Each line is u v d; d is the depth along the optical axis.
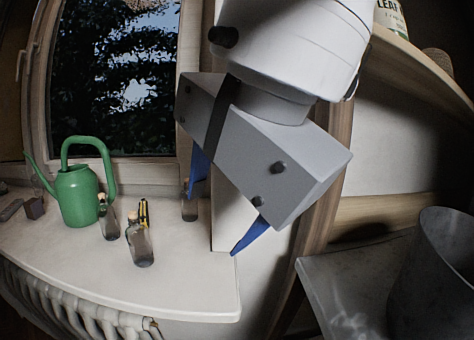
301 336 0.493
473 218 0.095
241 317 0.416
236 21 0.066
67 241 0.295
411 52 0.099
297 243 0.301
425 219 0.153
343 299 0.178
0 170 0.480
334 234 0.291
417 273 0.099
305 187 0.080
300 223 0.296
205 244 0.349
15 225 0.281
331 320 0.152
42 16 0.301
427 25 0.170
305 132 0.106
